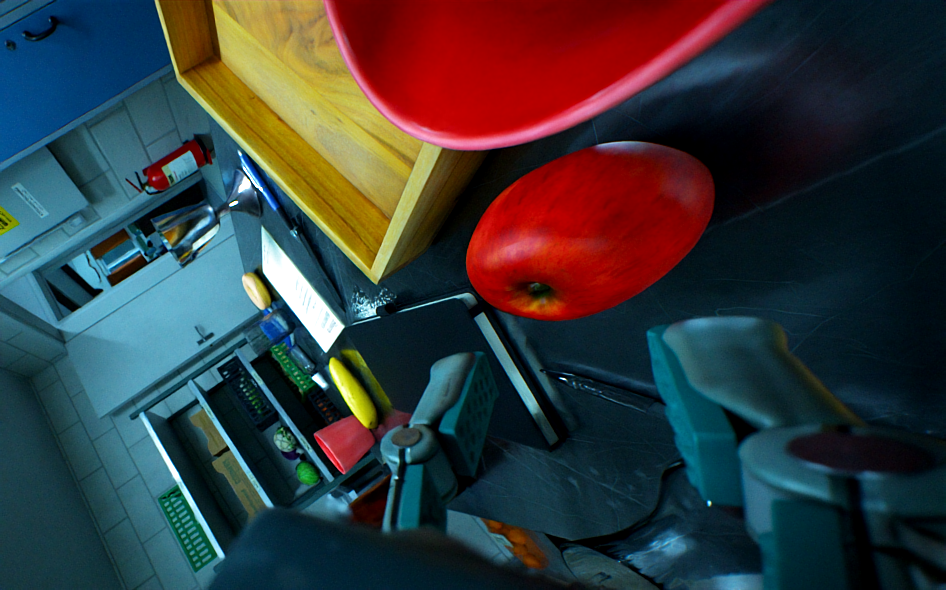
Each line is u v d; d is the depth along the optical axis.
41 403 2.812
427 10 0.101
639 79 0.059
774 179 0.113
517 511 0.374
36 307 3.113
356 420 0.698
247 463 2.045
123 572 2.349
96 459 2.611
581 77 0.075
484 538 2.155
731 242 0.127
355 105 0.218
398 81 0.102
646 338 0.167
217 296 2.720
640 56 0.062
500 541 1.911
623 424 0.205
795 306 0.125
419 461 0.072
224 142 0.456
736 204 0.121
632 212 0.110
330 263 0.401
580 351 0.199
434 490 0.070
